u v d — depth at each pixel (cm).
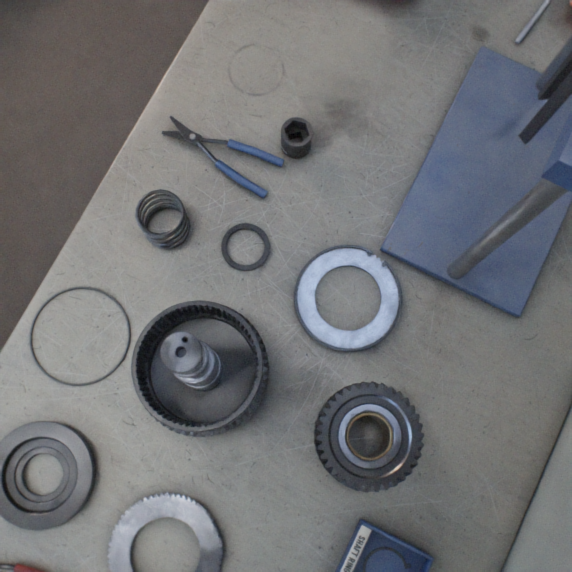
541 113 79.3
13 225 191.2
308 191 104.9
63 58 200.9
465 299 102.4
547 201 66.5
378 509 96.4
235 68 108.5
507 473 97.8
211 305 89.0
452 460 97.9
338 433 88.1
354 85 108.4
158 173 104.9
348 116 107.4
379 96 108.2
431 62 109.5
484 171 104.5
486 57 108.1
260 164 105.6
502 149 105.3
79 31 202.7
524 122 106.2
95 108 198.3
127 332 100.3
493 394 99.8
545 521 90.2
